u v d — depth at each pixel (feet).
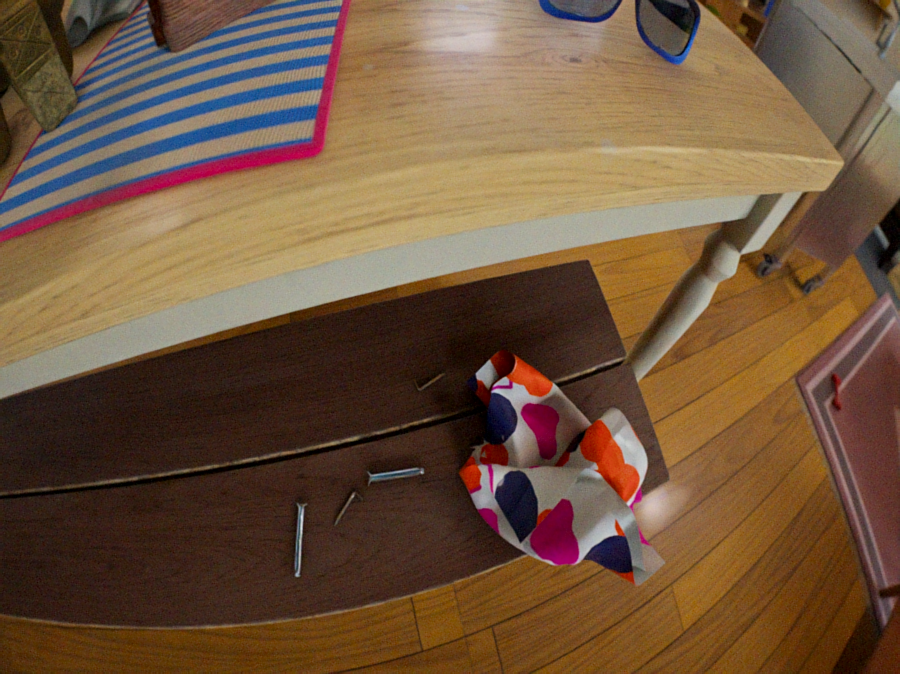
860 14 4.654
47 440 1.074
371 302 3.332
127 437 1.175
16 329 0.359
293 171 0.464
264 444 1.266
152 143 0.474
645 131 0.597
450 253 0.845
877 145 2.175
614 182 0.614
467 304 1.622
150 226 0.407
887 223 4.517
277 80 0.555
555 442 1.326
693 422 3.045
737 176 0.707
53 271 0.358
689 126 0.642
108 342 0.645
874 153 2.248
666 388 3.188
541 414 1.344
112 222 0.406
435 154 0.496
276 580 1.060
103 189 0.423
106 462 1.108
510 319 1.607
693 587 2.368
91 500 1.024
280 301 0.776
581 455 1.137
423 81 0.585
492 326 1.583
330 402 1.372
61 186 0.425
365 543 1.160
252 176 0.457
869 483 2.724
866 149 2.268
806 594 2.242
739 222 1.208
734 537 2.547
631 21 0.902
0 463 0.948
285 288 0.752
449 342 1.532
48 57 0.422
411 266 0.837
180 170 0.444
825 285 4.270
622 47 0.779
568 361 1.539
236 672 1.878
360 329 1.523
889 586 1.987
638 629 2.238
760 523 2.596
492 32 0.709
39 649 1.447
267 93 0.536
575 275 1.751
